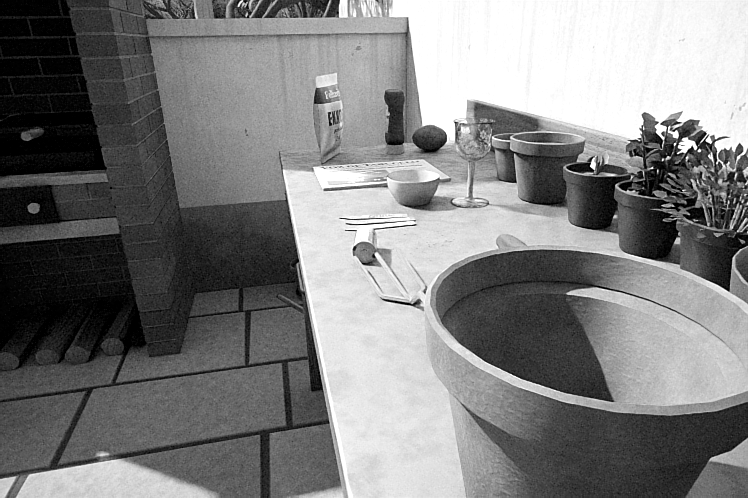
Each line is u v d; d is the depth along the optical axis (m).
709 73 0.727
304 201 0.983
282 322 2.128
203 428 1.547
